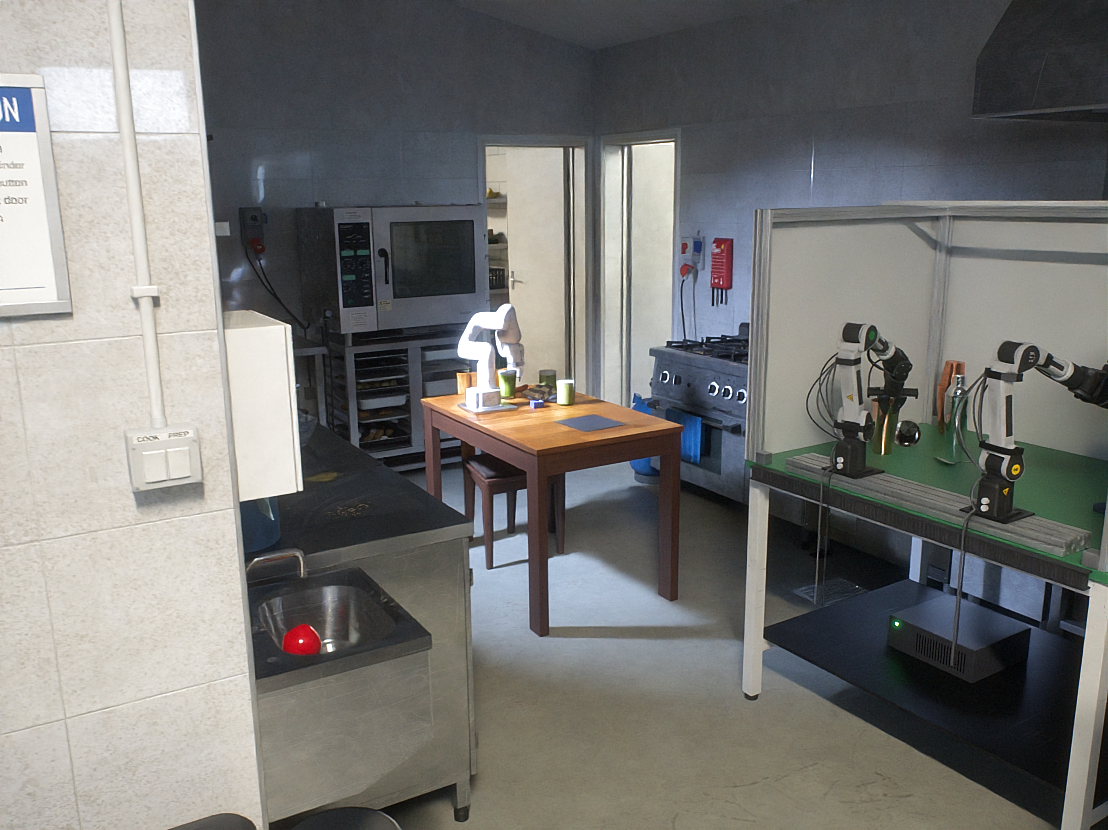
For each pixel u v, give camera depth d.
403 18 6.142
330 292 5.574
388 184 6.294
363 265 5.467
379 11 6.057
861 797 2.790
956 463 3.087
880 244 3.317
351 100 6.075
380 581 2.423
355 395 5.662
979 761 2.956
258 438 1.671
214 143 5.713
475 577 4.421
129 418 1.512
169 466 1.502
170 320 1.515
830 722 3.183
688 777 2.896
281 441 1.693
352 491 2.793
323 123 6.014
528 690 3.414
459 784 2.677
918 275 3.455
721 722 3.192
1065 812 2.376
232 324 1.678
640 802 2.782
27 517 1.466
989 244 3.337
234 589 1.650
